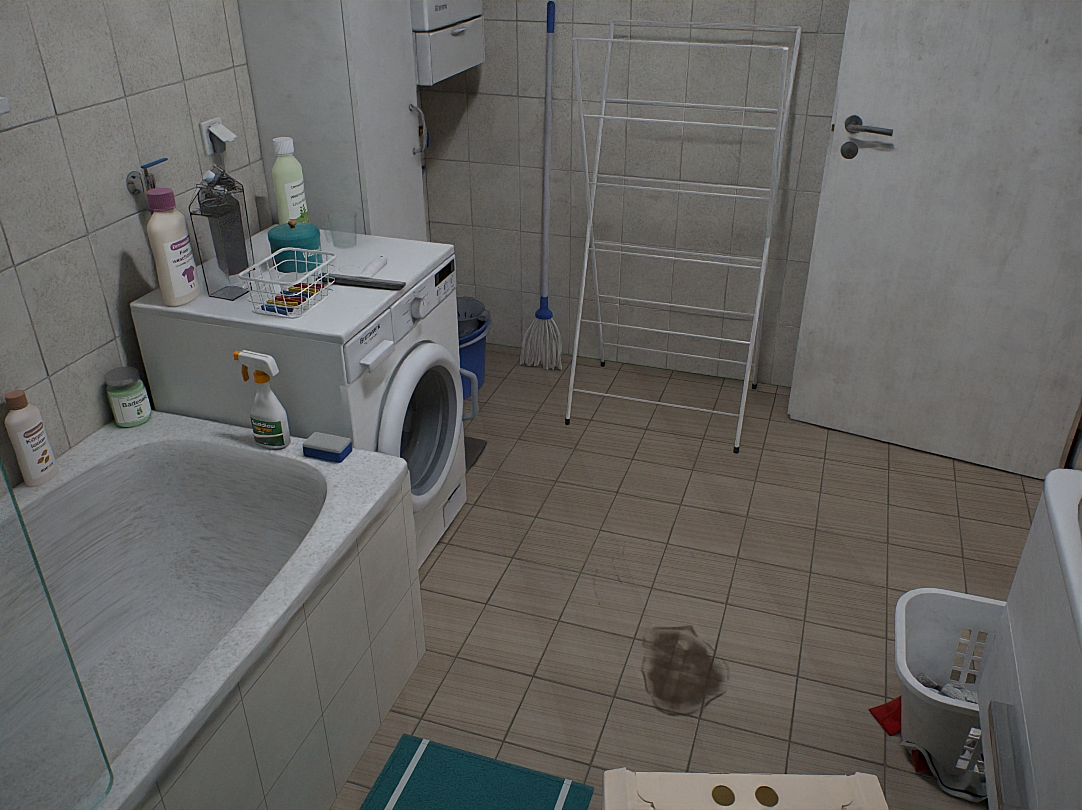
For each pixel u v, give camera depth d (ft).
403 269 7.437
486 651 7.551
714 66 9.974
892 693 7.154
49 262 6.313
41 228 6.207
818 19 9.437
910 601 6.851
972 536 8.865
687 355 11.385
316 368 6.564
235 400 6.973
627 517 9.141
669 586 8.242
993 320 9.183
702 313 11.391
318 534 5.840
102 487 6.663
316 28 7.619
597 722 6.911
